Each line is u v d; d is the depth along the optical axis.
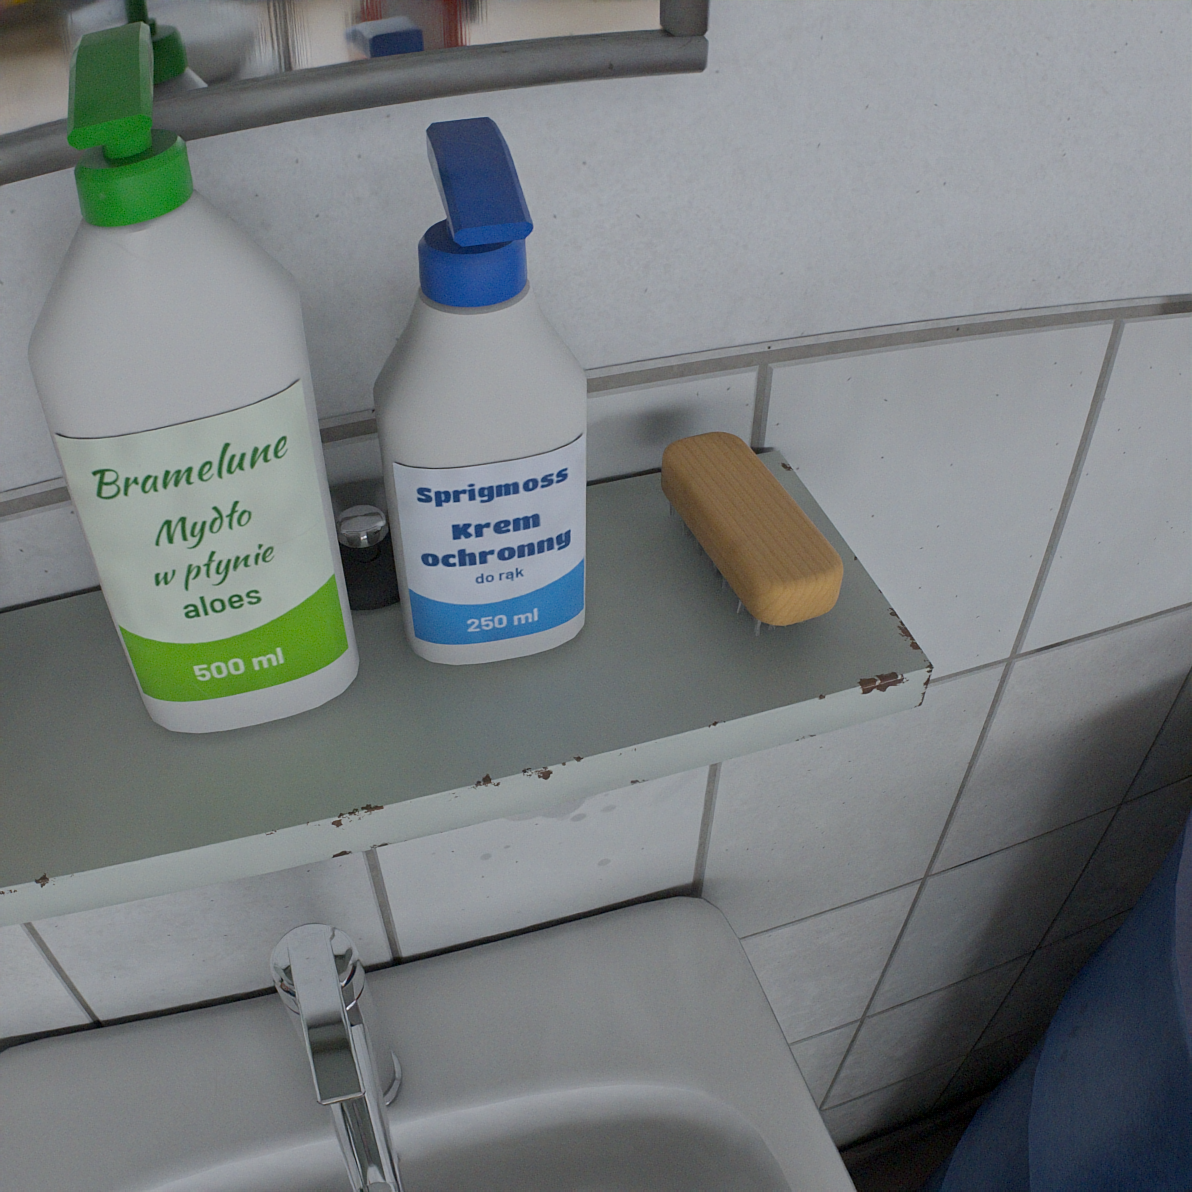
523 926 0.724
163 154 0.269
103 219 0.272
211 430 0.311
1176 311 0.535
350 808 0.374
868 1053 1.117
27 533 0.423
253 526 0.338
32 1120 0.610
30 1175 0.583
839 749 0.698
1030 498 0.596
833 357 0.491
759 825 0.728
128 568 0.336
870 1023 1.053
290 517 0.344
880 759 0.722
